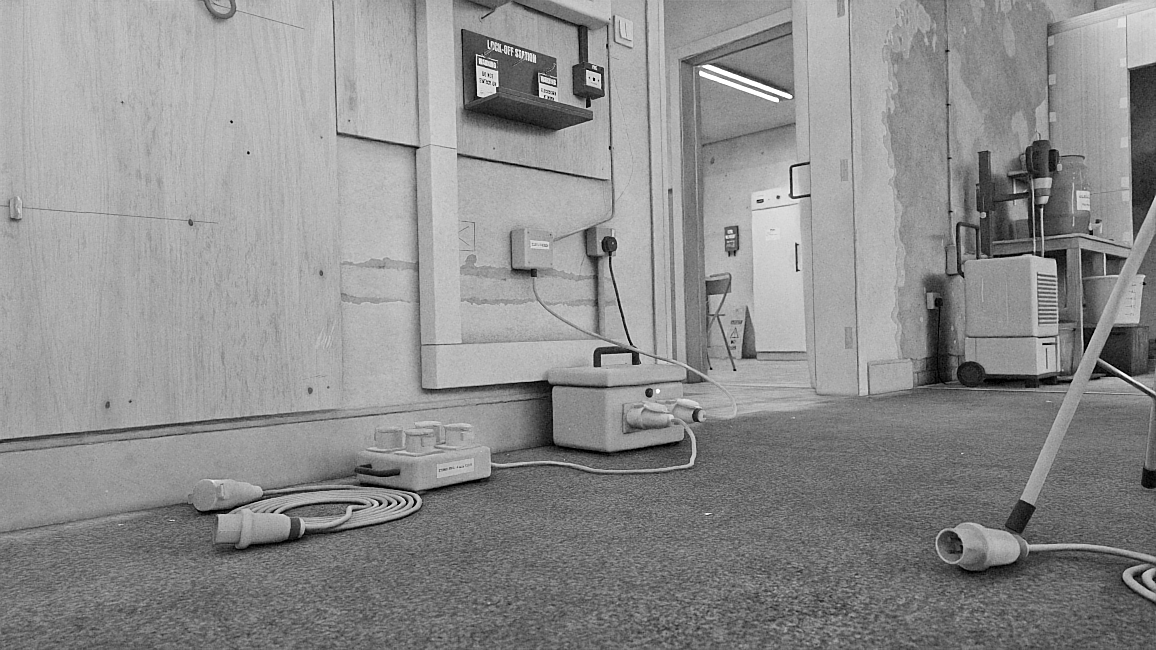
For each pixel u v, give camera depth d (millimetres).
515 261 2205
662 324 2662
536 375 2185
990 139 4972
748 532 1230
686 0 4849
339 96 1844
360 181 1897
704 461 1915
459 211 2099
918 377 4161
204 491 1469
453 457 1657
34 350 1421
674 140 4909
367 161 1911
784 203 8165
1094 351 1177
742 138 9245
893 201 3979
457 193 2011
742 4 4566
